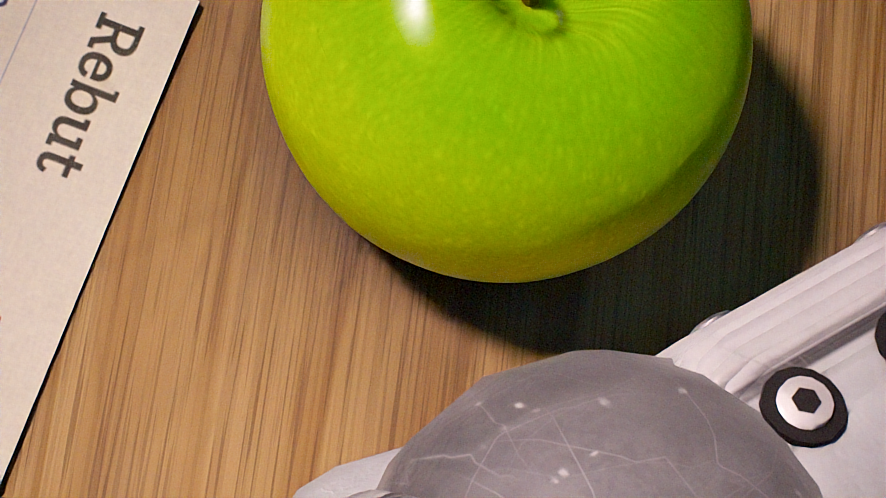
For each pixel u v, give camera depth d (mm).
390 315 371
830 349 90
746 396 88
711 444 85
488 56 315
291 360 364
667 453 84
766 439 86
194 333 362
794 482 85
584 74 318
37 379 351
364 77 317
